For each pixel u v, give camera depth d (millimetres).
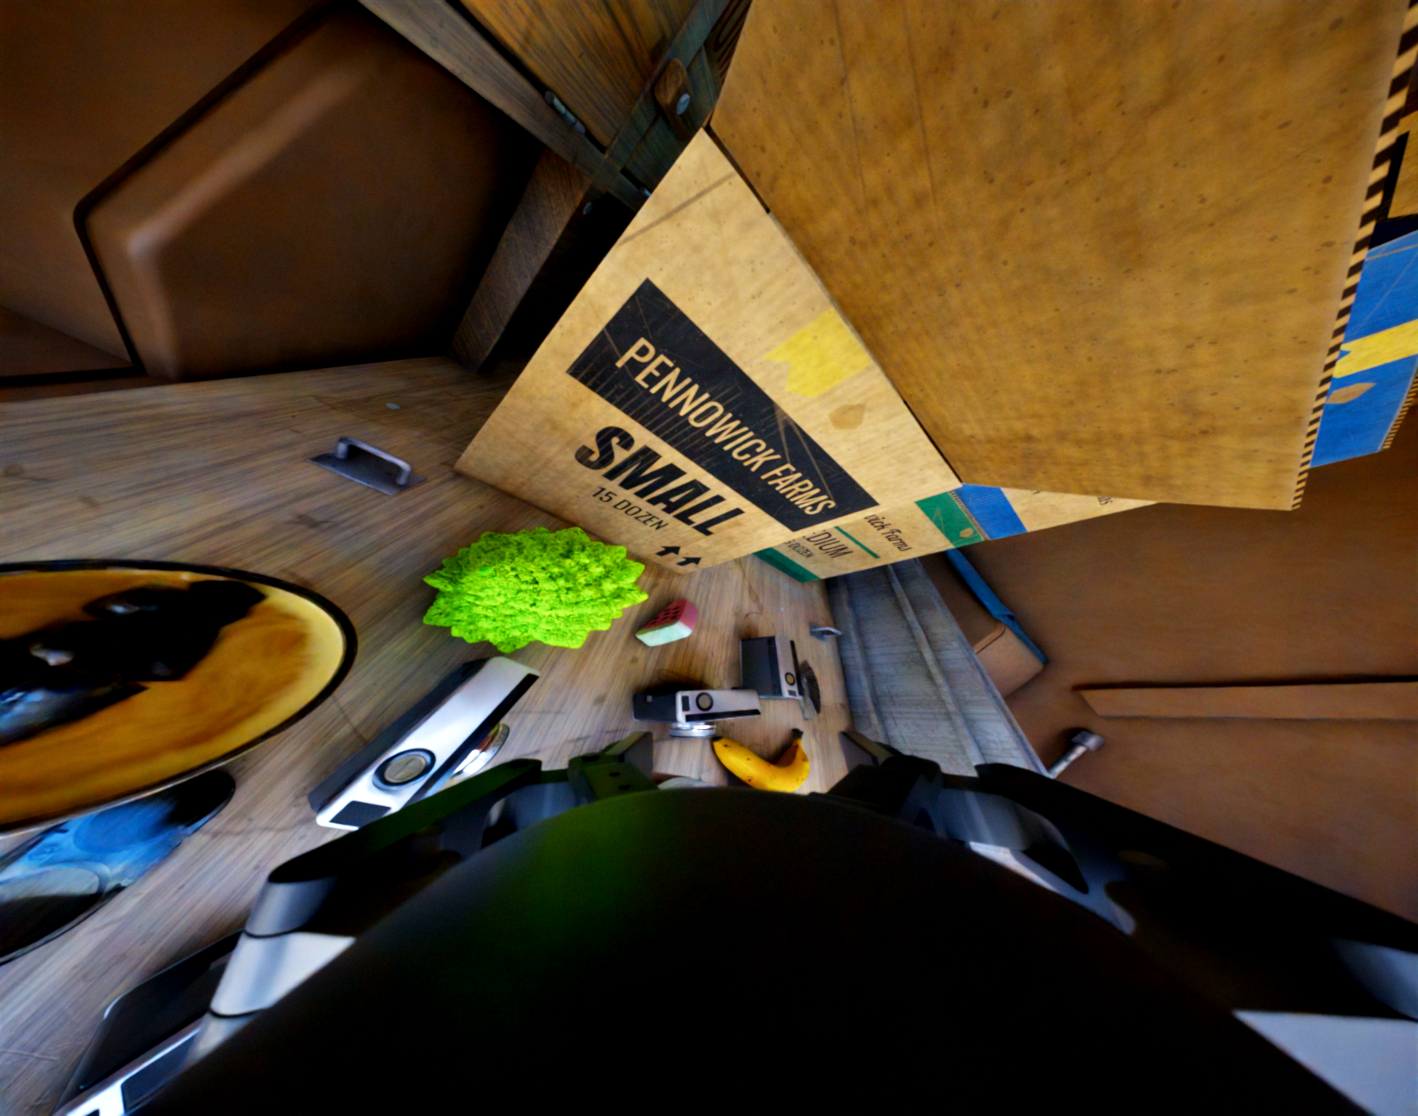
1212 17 66
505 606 201
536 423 277
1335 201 76
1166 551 829
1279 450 129
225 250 196
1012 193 105
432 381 387
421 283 313
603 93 216
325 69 167
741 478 304
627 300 193
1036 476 221
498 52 162
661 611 421
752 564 660
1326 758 521
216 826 154
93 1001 121
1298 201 79
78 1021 118
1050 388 158
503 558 192
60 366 210
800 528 359
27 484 172
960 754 460
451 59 151
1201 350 114
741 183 149
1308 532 697
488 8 145
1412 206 436
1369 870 446
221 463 226
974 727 473
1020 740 483
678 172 149
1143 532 889
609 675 325
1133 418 149
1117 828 55
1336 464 741
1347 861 458
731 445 274
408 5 129
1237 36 66
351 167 202
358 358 342
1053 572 961
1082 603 863
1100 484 196
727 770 352
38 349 208
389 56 174
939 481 282
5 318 207
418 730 171
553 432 283
